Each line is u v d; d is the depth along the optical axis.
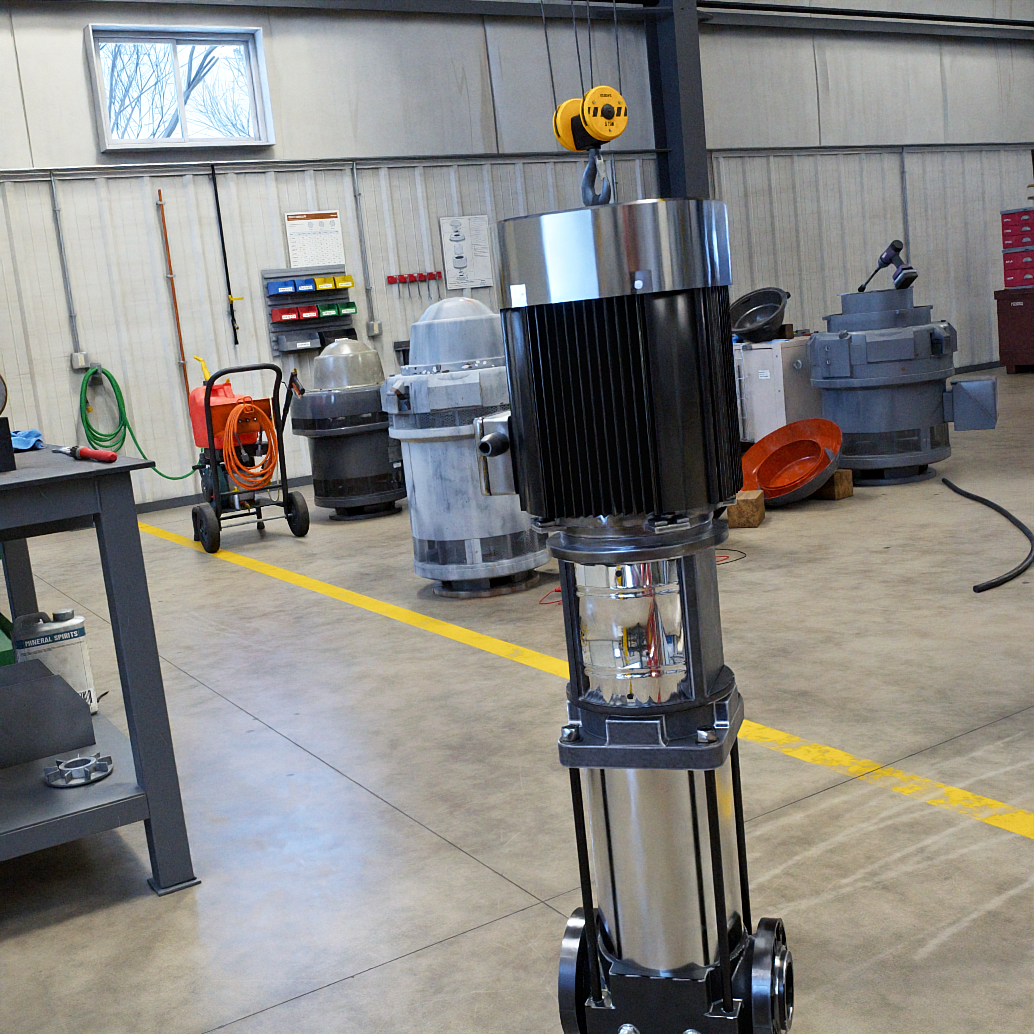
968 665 3.414
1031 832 2.368
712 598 1.681
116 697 4.006
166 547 6.995
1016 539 4.910
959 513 5.557
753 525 5.737
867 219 12.091
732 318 7.343
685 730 1.623
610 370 1.500
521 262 1.517
